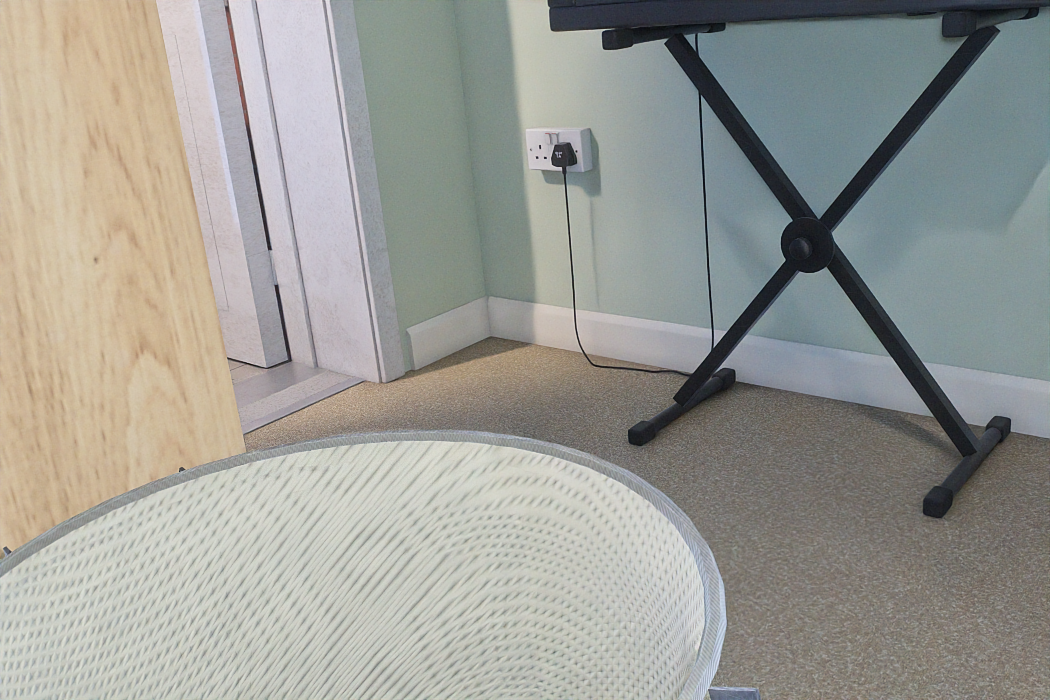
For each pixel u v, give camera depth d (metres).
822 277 1.867
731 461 1.713
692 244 2.022
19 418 0.599
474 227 2.369
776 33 1.773
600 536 0.567
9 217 0.578
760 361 1.992
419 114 2.183
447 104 2.242
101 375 0.636
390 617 0.663
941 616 1.261
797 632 1.259
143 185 0.638
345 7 1.971
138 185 0.636
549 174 2.194
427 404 2.075
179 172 0.656
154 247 0.651
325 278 2.214
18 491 0.605
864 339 1.853
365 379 2.238
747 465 1.694
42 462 0.614
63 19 0.584
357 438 0.628
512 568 0.632
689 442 1.797
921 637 1.226
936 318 1.755
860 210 1.780
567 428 1.901
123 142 0.624
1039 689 1.119
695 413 1.912
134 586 0.582
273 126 2.147
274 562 0.634
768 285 1.695
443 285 2.318
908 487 1.574
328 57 1.983
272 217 2.265
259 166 2.236
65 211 0.602
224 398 0.709
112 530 0.570
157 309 0.659
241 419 2.081
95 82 0.604
